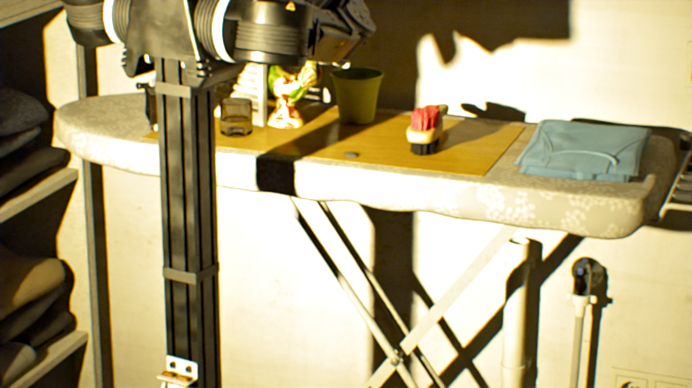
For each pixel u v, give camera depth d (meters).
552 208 2.147
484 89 2.540
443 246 2.659
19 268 2.720
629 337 2.583
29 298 2.686
